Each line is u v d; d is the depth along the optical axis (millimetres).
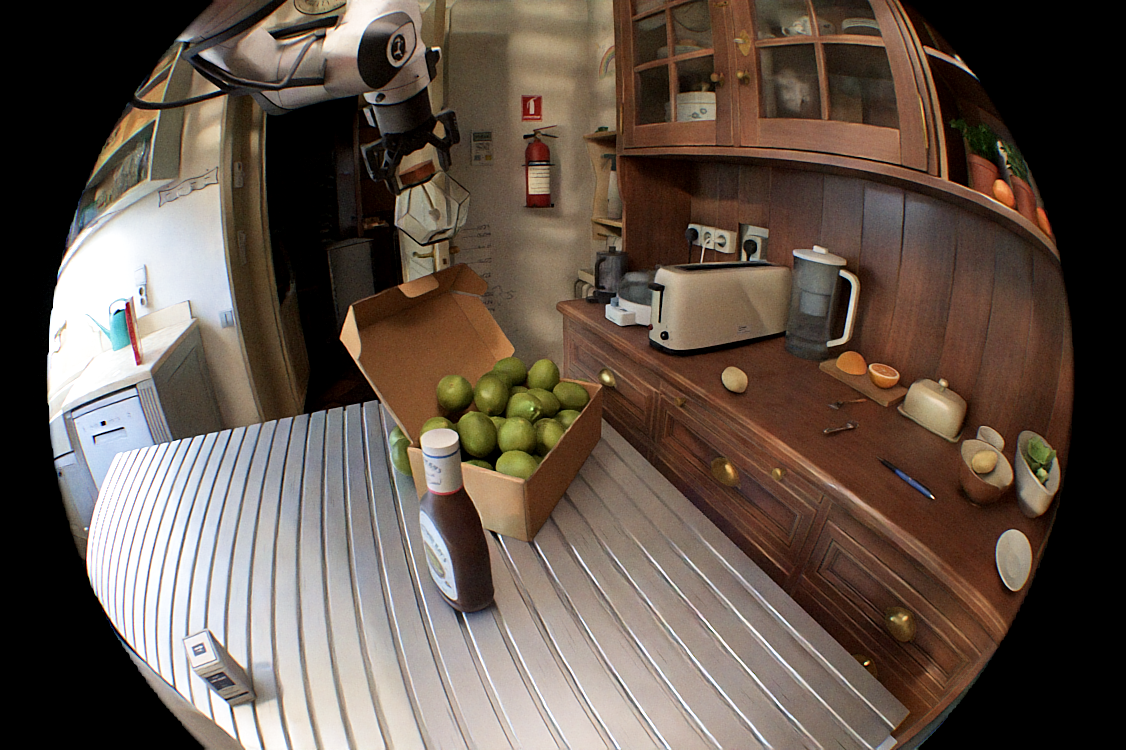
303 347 2911
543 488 659
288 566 564
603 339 1169
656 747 345
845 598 563
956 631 324
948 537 417
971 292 611
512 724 380
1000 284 522
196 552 546
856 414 741
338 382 3016
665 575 582
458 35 1547
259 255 1847
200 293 1516
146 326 1391
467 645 480
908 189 678
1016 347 503
